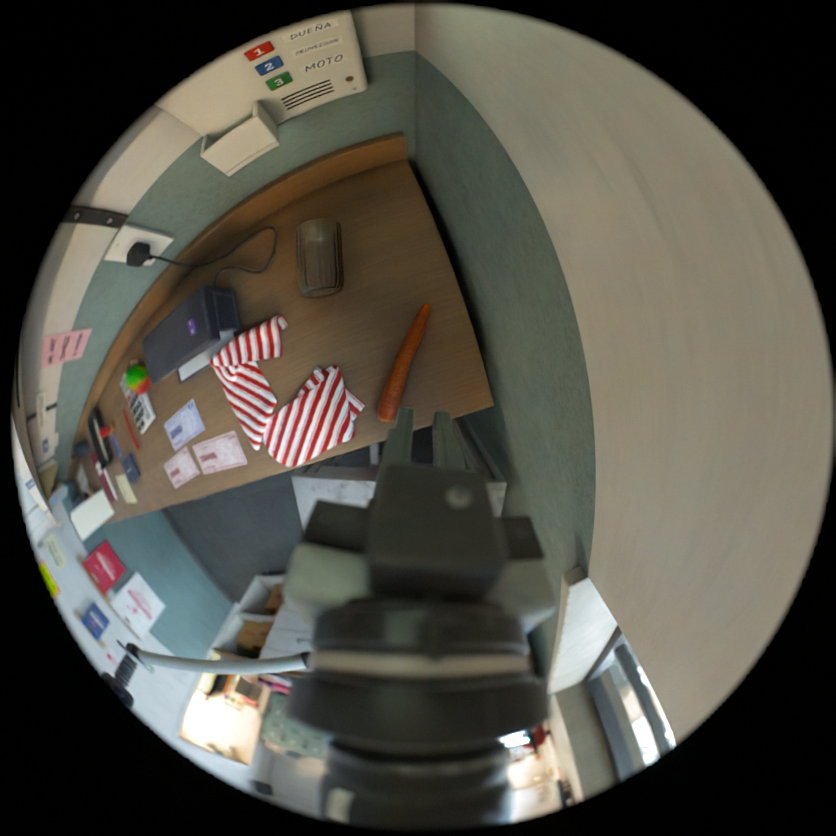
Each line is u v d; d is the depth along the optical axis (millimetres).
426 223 303
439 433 157
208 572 1700
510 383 330
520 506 488
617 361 111
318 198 281
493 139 103
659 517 94
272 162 181
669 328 67
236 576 1702
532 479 354
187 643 927
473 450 558
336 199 284
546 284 154
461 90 78
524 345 240
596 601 219
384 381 365
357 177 274
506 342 290
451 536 53
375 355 355
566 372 175
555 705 379
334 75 61
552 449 248
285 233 295
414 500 62
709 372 51
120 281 157
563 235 109
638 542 115
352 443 389
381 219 299
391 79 96
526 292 190
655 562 95
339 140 193
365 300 333
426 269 323
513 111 66
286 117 99
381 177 276
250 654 1004
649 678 61
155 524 1305
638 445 109
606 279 94
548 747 499
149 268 201
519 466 414
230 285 312
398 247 313
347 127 171
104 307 159
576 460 197
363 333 346
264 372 355
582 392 160
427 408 377
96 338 189
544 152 76
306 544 67
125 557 802
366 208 292
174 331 244
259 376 354
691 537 66
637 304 81
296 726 953
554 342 178
